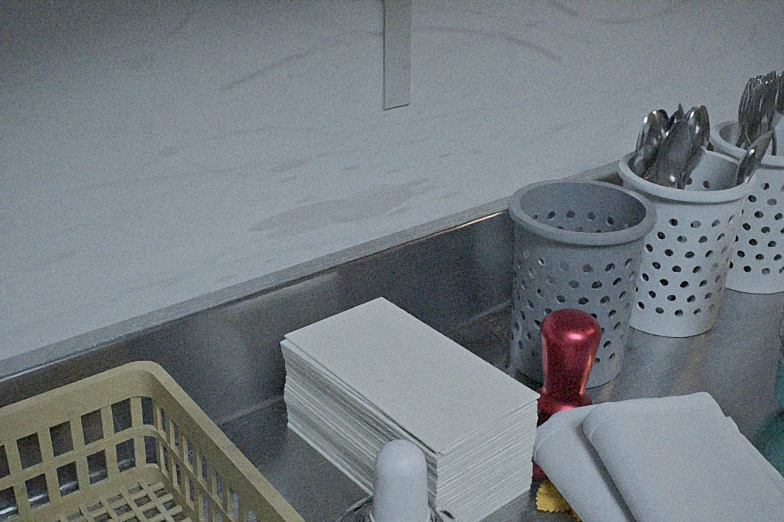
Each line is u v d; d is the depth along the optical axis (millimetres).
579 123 874
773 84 831
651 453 551
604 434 568
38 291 602
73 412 576
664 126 760
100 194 603
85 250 611
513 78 796
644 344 783
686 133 750
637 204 714
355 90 697
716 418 579
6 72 538
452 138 779
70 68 560
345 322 663
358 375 602
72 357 589
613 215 741
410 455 477
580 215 756
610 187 735
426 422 557
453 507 568
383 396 581
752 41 1000
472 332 801
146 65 589
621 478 544
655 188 733
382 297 696
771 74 832
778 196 812
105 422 593
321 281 693
